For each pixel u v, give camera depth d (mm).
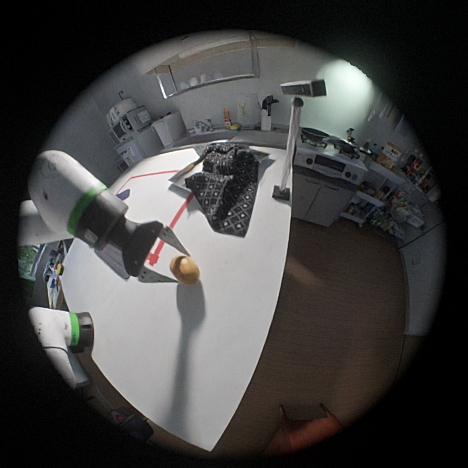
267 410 486
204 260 314
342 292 865
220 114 837
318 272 994
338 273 950
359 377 422
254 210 365
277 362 712
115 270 334
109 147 1193
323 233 1156
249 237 327
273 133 736
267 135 714
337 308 815
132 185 607
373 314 677
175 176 504
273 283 267
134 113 655
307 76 315
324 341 714
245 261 299
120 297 290
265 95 579
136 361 199
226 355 208
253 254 304
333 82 265
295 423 266
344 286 884
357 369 477
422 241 463
